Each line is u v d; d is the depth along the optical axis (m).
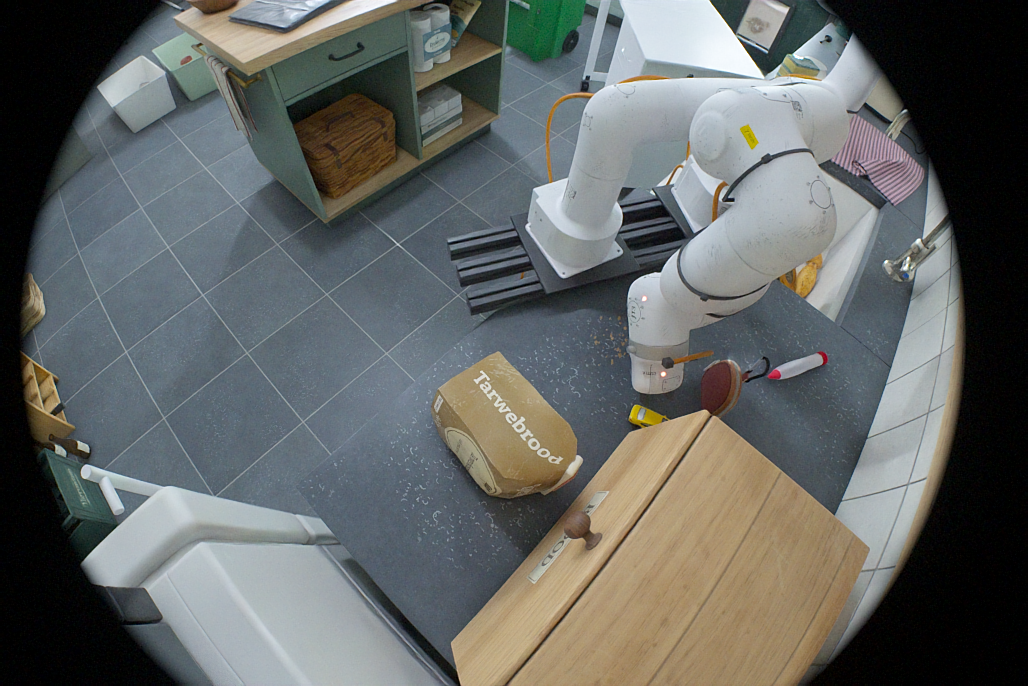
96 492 1.259
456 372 0.627
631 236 0.737
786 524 0.366
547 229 0.657
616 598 0.333
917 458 0.453
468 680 0.333
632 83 0.475
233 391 1.513
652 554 0.351
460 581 0.495
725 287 0.380
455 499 0.542
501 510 0.538
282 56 1.144
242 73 1.327
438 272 1.823
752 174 0.306
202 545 0.282
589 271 0.686
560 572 0.383
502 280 1.822
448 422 0.486
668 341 0.511
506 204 2.041
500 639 0.358
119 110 2.030
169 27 2.969
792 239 0.296
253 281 1.750
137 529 0.283
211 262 1.787
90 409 1.430
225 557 0.295
